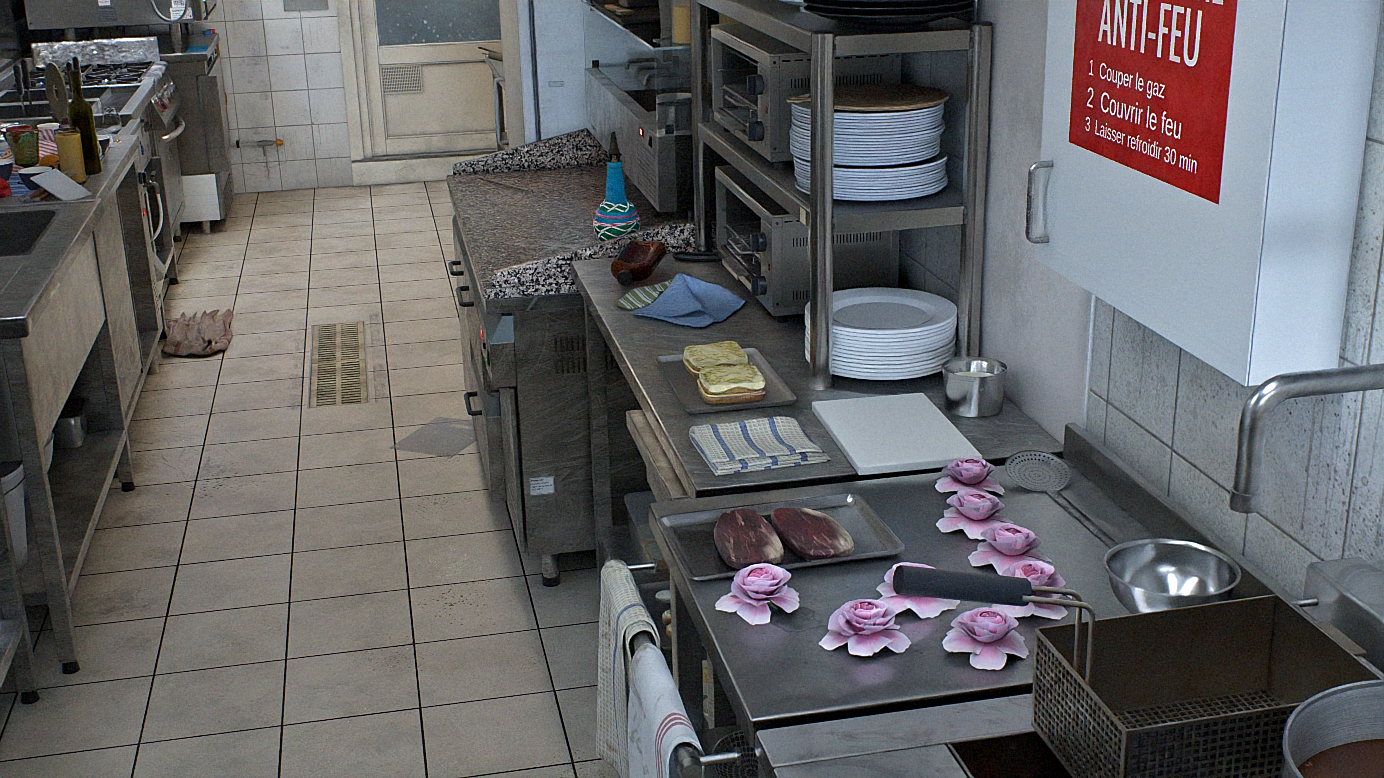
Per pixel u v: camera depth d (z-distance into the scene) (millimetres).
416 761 3299
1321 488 1854
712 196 3879
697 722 2427
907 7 2578
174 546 4331
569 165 4998
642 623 2124
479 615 3908
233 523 4467
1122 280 2050
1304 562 1903
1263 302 1750
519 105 5037
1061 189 2205
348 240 7555
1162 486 2238
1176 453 2189
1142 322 2006
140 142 6125
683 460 2510
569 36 4905
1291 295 1754
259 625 3885
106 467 4355
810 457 2484
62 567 3617
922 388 2802
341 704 3523
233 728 3439
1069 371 2508
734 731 2325
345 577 4125
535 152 4962
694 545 2209
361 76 8556
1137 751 1498
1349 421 1787
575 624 3852
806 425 2643
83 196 4557
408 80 8644
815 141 2664
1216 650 1734
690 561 2161
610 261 3675
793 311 3164
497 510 4509
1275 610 1733
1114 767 1523
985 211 2789
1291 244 1733
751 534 2194
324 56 8483
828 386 2813
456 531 4380
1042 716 1684
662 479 2553
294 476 4785
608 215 3798
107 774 3281
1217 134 1788
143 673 3675
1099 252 2107
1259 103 1699
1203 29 1797
